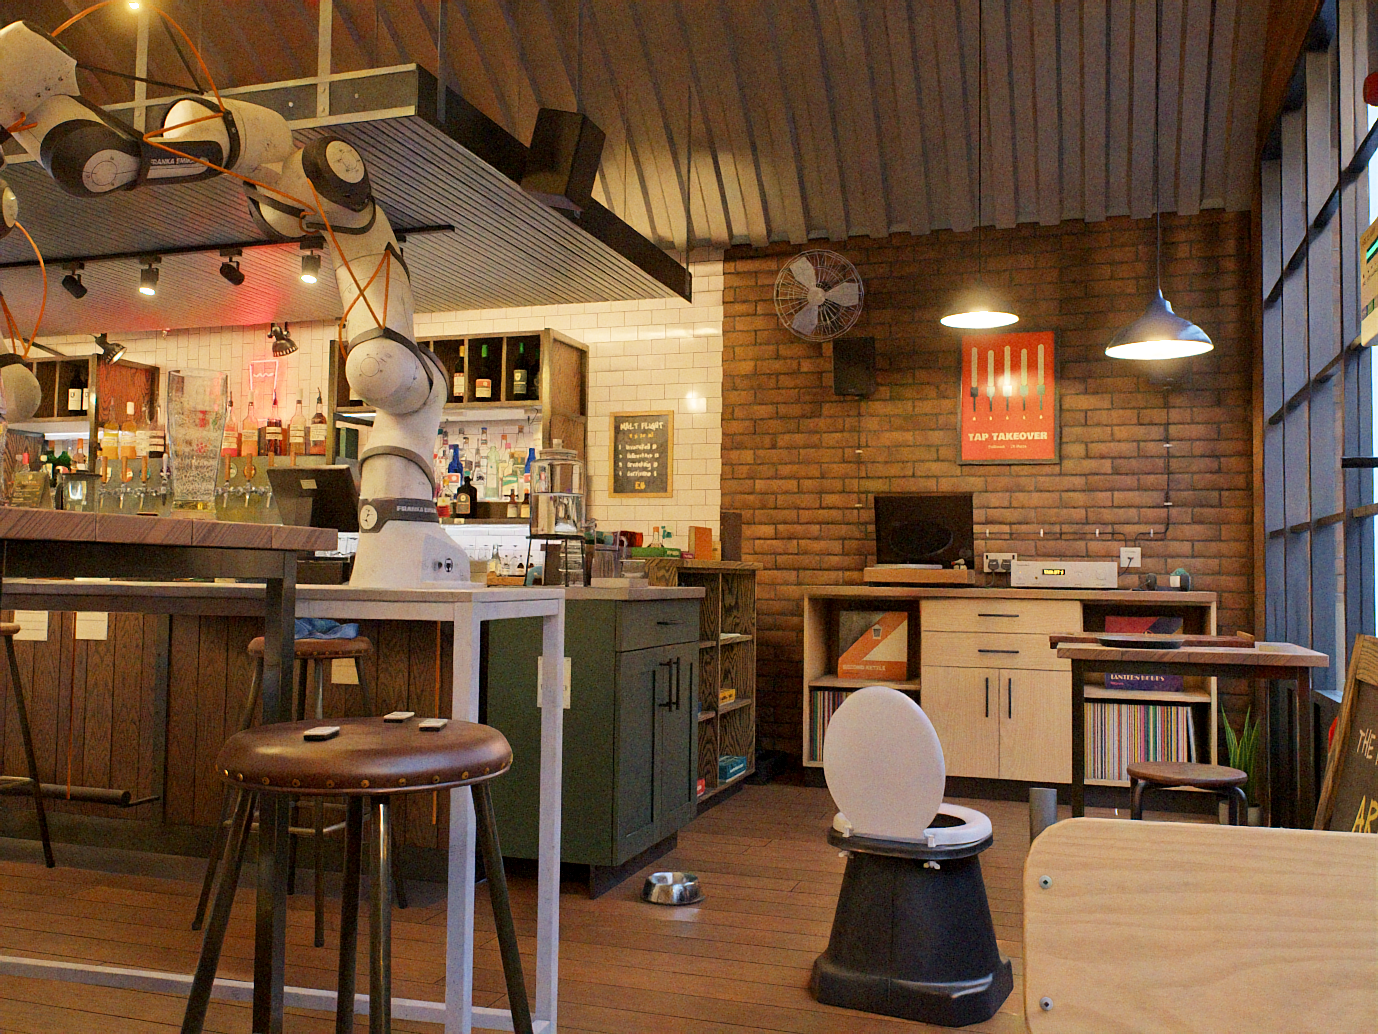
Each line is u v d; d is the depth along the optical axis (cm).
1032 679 511.3
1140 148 537.0
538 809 358.7
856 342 569.5
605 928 323.8
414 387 188.6
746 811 487.4
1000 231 576.3
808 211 598.5
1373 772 121.3
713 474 615.0
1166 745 499.9
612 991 274.9
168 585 183.5
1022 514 566.3
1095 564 512.4
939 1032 252.7
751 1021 257.5
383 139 367.0
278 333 645.5
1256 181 522.8
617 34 555.1
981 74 533.6
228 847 133.7
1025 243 572.4
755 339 612.2
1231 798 325.8
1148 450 550.5
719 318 618.3
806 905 349.1
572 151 384.2
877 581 536.5
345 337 687.9
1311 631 396.2
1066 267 566.1
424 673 374.3
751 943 312.2
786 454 603.5
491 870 143.5
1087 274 562.8
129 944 304.3
